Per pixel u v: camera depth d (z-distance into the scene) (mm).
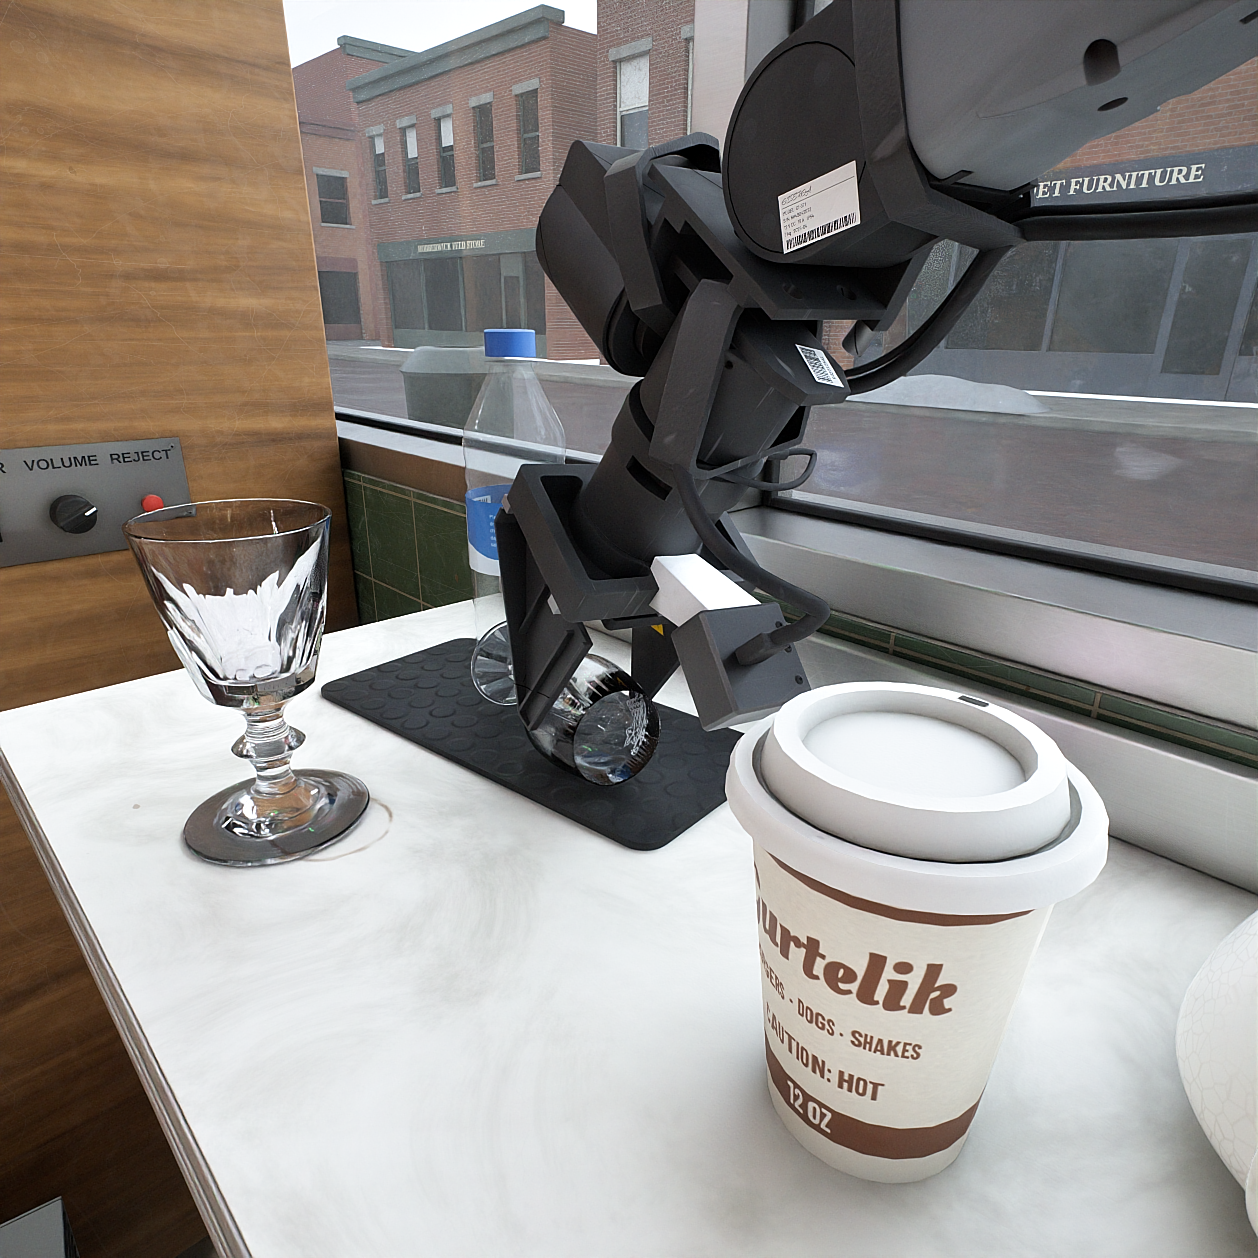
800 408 337
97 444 782
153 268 778
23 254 715
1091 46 196
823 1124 239
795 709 238
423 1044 282
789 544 525
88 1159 966
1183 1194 238
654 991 304
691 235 304
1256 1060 216
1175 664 383
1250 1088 216
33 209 712
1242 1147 215
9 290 715
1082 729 395
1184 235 237
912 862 189
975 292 279
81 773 445
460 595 824
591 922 338
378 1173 241
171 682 554
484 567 538
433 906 347
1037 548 487
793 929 219
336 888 357
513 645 404
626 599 347
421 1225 227
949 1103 227
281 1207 232
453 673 560
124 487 805
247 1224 228
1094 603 417
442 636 636
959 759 224
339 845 386
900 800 194
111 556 816
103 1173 983
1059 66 196
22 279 719
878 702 251
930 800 194
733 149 272
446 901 350
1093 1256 223
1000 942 201
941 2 207
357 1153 246
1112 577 459
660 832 390
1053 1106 263
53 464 763
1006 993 214
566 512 376
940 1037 213
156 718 505
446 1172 241
